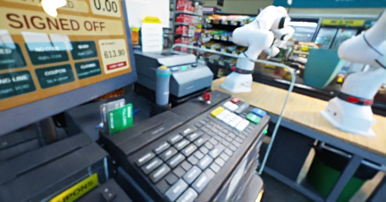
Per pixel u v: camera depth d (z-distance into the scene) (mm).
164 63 505
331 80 1288
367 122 720
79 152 278
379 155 632
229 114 466
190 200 232
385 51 682
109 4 389
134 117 471
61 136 475
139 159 275
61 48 299
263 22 1039
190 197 235
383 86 1175
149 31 692
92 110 481
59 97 303
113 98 568
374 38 674
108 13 388
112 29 402
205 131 386
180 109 447
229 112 476
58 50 295
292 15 7310
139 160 273
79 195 270
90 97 362
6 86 238
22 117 258
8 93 240
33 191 213
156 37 731
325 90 1144
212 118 441
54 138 395
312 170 1462
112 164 315
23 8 249
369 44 689
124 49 446
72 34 315
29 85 261
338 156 1240
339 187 1099
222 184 282
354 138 688
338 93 826
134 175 276
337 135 696
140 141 311
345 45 761
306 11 7028
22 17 248
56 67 294
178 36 6037
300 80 1431
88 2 340
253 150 442
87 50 346
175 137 339
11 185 218
